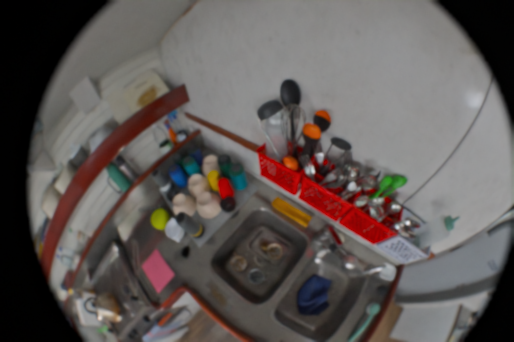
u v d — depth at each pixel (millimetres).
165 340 557
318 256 777
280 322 487
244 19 261
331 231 561
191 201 774
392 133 288
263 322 477
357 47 199
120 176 695
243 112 599
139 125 594
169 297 472
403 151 293
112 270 477
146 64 567
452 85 95
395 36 122
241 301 535
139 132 615
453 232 247
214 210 758
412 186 326
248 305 525
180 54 513
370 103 280
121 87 500
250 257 823
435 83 128
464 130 122
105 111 482
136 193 761
